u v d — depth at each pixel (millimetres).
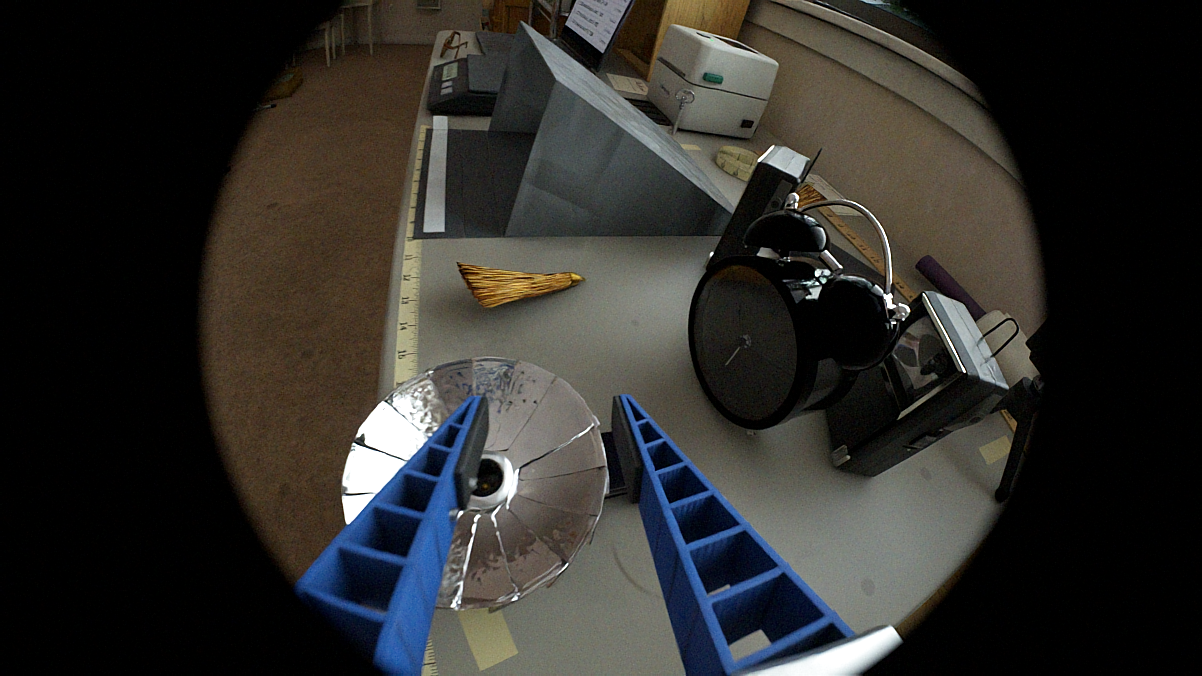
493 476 190
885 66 529
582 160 309
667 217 386
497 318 279
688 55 580
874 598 197
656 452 85
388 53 2823
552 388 197
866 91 583
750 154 606
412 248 307
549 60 298
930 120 492
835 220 540
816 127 694
